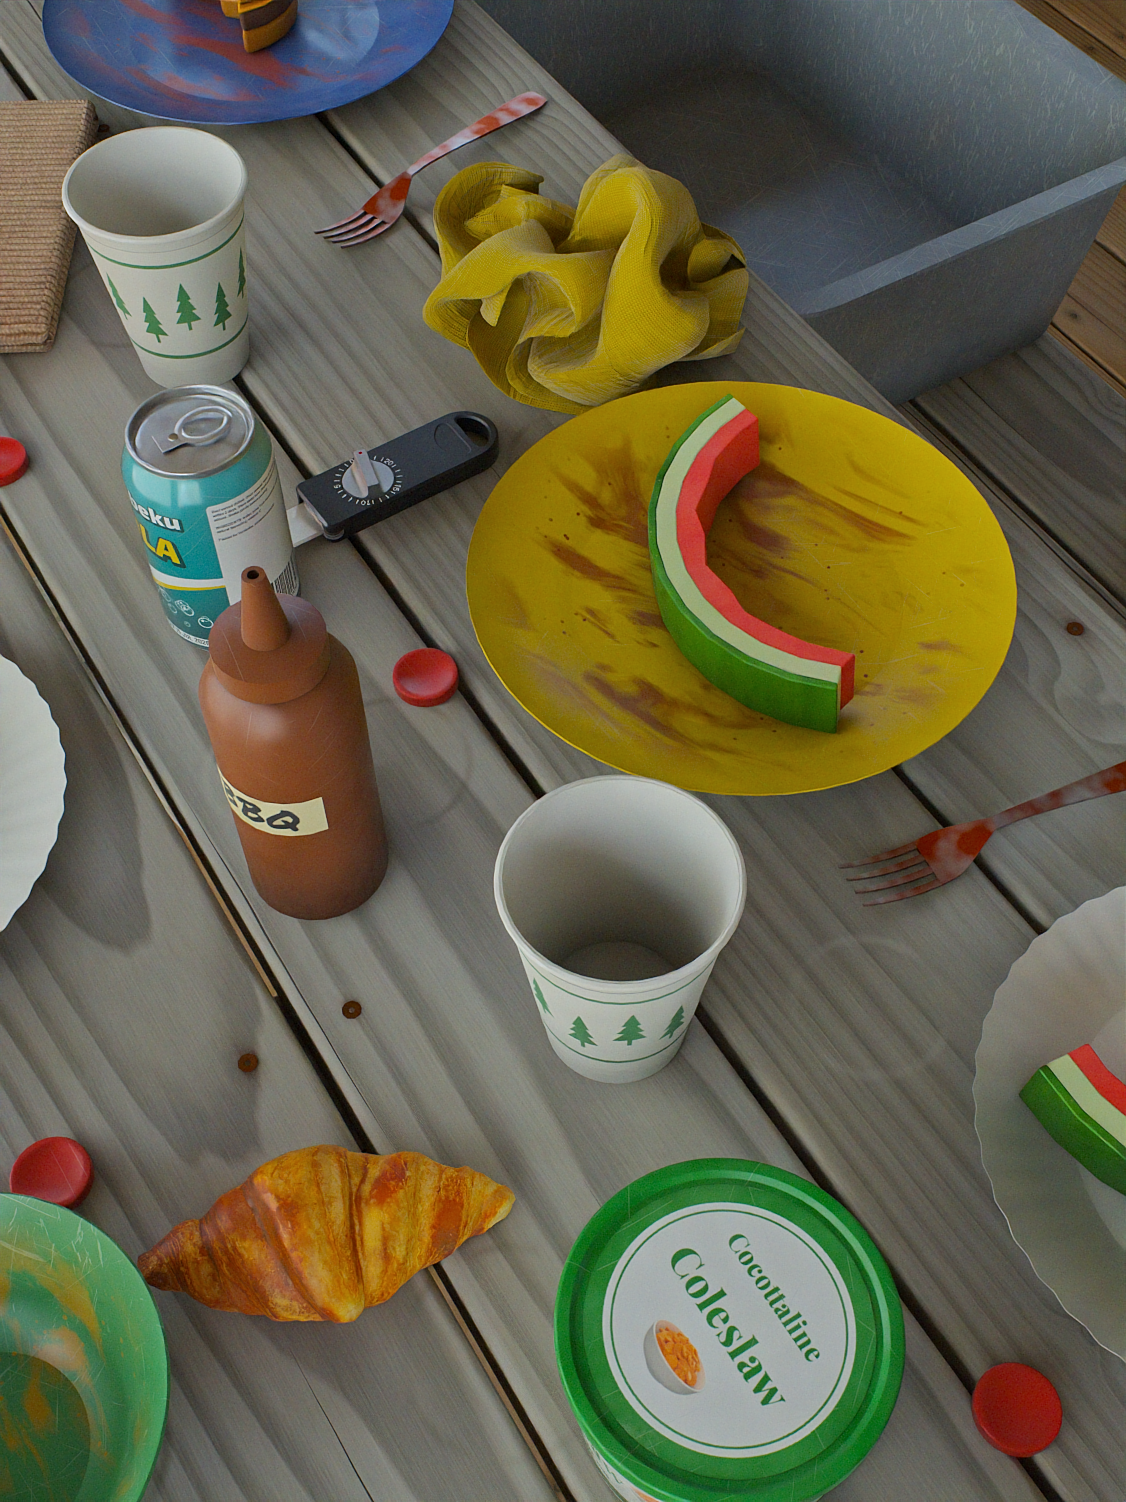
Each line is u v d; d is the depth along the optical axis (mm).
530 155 1051
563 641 820
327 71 1095
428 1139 684
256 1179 638
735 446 852
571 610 836
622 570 851
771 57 1610
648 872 684
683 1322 562
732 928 611
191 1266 628
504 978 725
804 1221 581
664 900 692
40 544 870
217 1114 691
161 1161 680
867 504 870
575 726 777
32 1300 631
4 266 963
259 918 743
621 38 1549
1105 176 1241
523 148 1055
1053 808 756
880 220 1493
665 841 667
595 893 696
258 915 744
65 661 826
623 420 891
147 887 753
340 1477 611
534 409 924
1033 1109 674
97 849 764
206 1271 628
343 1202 629
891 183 1522
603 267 882
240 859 761
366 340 957
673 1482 533
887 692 799
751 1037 709
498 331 941
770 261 1463
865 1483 609
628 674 813
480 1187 652
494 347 934
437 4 1111
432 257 997
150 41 1116
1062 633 830
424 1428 621
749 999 719
